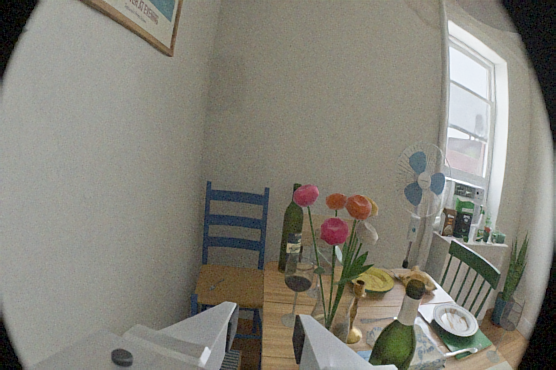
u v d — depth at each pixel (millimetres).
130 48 592
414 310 320
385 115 1638
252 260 1823
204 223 1601
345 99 1621
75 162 446
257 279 1548
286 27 1528
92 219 536
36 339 288
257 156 1690
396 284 980
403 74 1579
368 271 1032
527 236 1651
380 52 1553
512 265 1622
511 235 1839
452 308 747
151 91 796
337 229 382
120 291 693
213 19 1406
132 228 777
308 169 1708
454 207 1886
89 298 514
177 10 825
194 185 1572
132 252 783
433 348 550
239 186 1725
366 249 1818
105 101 531
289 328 696
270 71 1587
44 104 311
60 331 376
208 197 1594
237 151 1683
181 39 971
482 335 592
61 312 390
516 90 1545
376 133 1663
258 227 1661
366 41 1540
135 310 802
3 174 227
